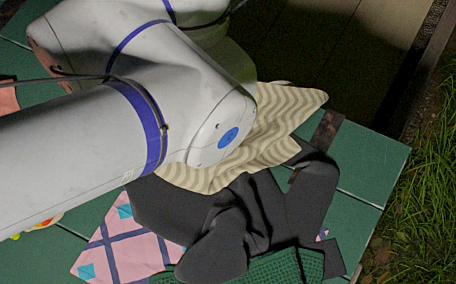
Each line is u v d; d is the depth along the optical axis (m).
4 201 0.558
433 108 1.826
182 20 0.829
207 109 0.705
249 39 1.897
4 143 0.571
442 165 1.750
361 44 1.884
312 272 1.033
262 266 1.014
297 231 1.070
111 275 1.045
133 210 1.088
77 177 0.608
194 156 0.723
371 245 1.653
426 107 1.827
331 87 1.822
